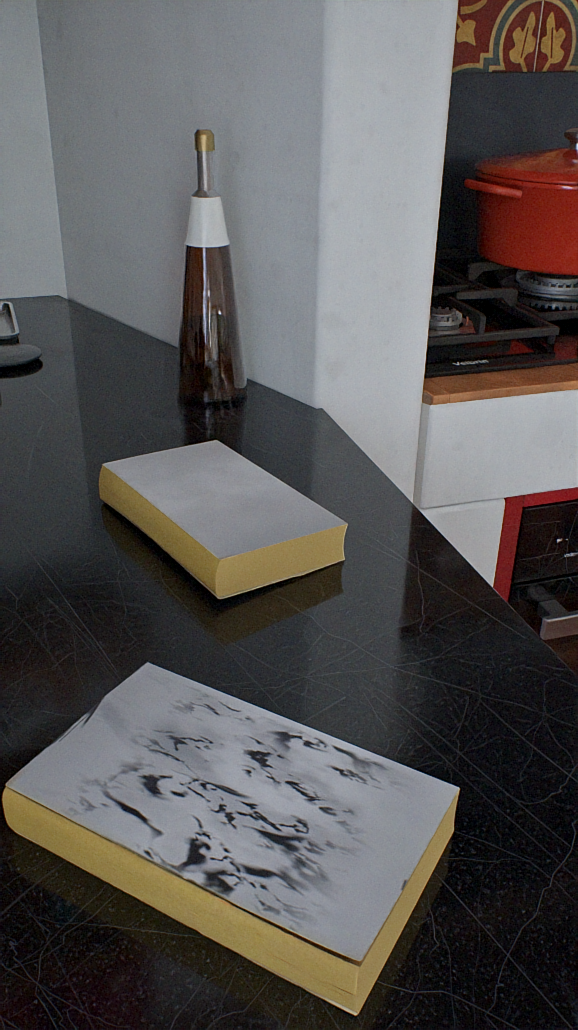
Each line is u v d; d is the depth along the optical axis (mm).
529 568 1071
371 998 337
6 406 867
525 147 1430
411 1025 328
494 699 491
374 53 739
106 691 493
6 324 1100
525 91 1398
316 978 327
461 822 413
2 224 1179
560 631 1070
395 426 914
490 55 1368
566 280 1254
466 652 528
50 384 923
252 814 379
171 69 901
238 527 593
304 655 523
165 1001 335
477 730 468
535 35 1375
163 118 938
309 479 732
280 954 332
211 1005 334
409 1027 327
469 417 937
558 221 1131
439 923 366
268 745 417
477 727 470
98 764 403
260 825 374
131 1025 327
